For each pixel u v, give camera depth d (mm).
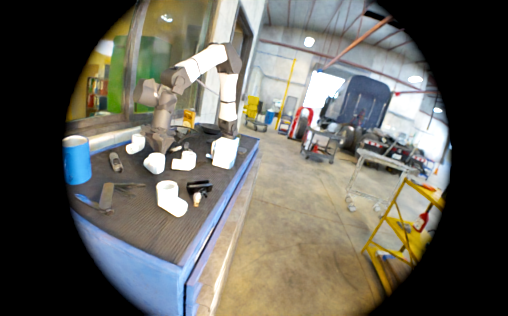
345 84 8501
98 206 294
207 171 564
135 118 771
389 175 5338
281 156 4367
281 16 11725
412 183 1308
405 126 14154
